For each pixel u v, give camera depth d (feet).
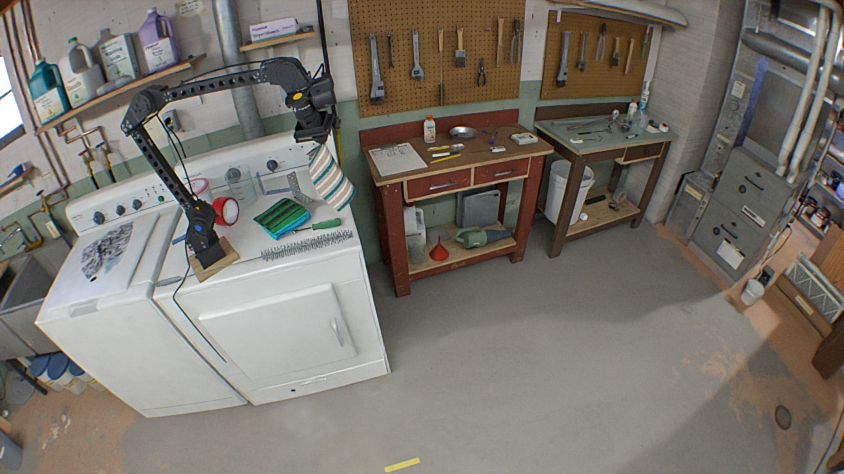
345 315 3.931
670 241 7.546
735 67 5.140
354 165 5.781
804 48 3.163
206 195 3.650
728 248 5.966
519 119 6.332
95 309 2.645
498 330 5.913
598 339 5.577
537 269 7.058
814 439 2.691
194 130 4.346
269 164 4.299
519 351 5.540
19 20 1.766
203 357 3.723
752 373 4.334
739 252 5.665
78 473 2.866
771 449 3.035
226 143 4.690
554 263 7.174
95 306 2.678
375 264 7.338
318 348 3.986
